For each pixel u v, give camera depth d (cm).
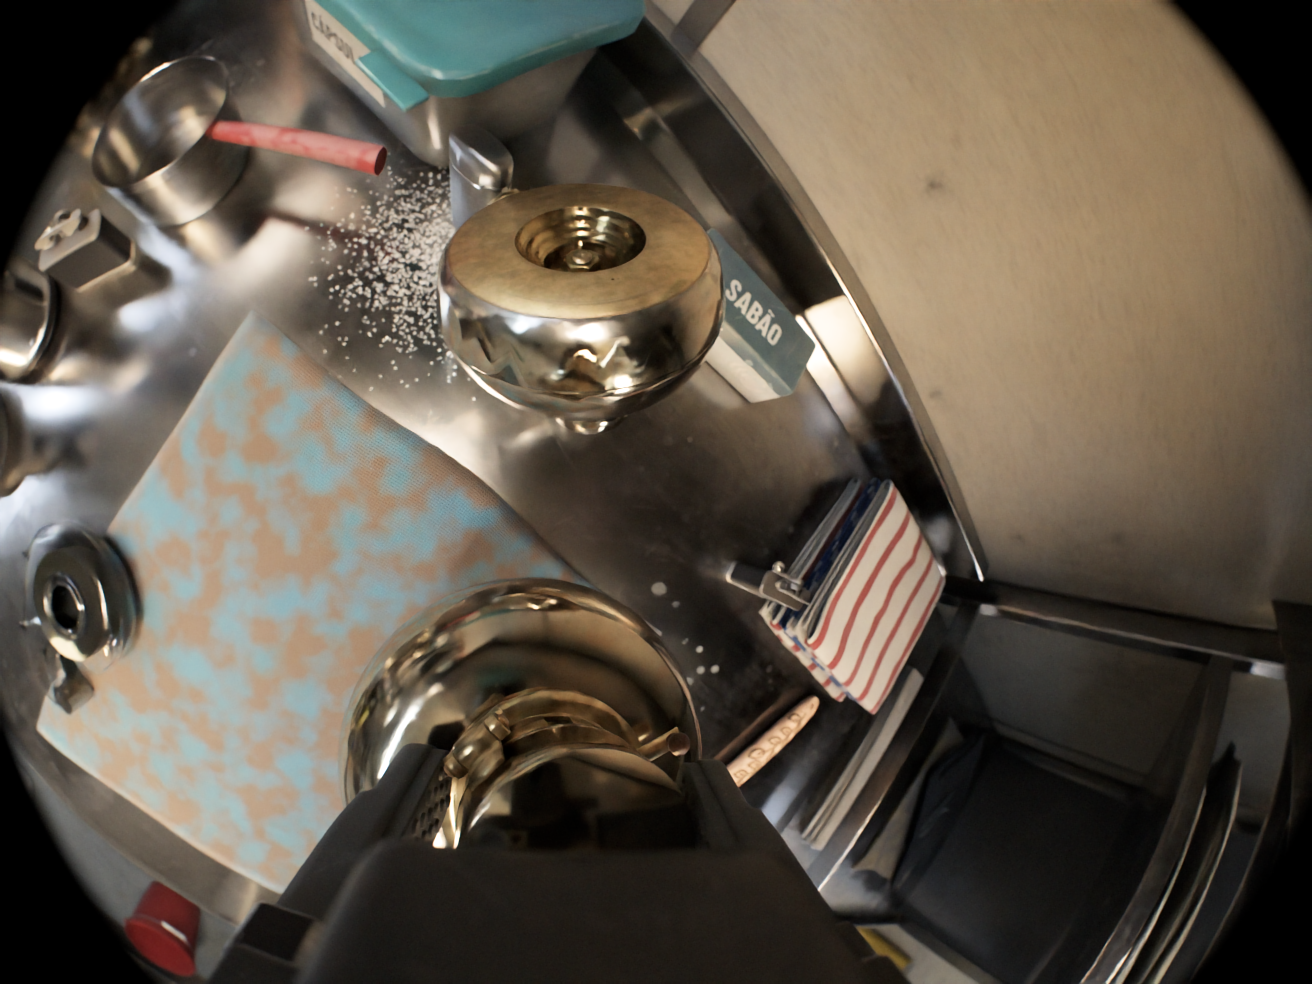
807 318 30.2
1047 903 49.7
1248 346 10.8
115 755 10.7
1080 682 43.5
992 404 27.3
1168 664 29.0
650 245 14.2
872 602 32.6
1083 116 10.7
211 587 14.8
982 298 22.0
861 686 32.3
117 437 11.7
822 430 34.0
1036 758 69.2
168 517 13.5
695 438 27.8
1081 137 11.6
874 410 33.2
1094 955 14.0
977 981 44.2
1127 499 23.4
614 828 6.6
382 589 19.2
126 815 10.3
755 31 16.9
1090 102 10.0
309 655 17.3
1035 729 64.3
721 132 21.9
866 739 48.0
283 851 15.7
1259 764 21.3
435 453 20.0
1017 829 65.2
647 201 15.9
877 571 32.6
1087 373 20.2
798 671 34.6
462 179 15.6
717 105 20.4
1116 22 6.0
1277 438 11.4
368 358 18.2
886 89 16.0
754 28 16.7
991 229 18.5
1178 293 12.8
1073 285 17.3
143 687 12.4
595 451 24.5
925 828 60.7
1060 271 17.3
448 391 20.3
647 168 24.6
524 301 12.1
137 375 12.1
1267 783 20.3
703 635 29.3
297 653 17.0
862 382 31.7
